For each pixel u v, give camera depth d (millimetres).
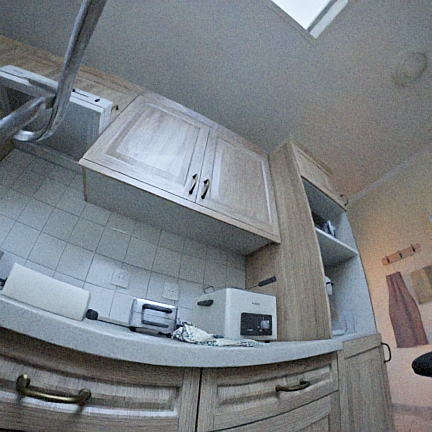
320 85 1346
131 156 778
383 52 968
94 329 249
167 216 941
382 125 1499
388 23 795
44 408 155
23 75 498
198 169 956
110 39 1113
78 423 166
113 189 795
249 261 1215
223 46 1195
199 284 1008
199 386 293
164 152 894
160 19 1019
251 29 1064
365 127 1572
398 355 1228
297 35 1046
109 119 766
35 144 752
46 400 143
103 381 224
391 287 1565
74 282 686
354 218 2375
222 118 1762
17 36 933
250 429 273
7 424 121
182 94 1571
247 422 280
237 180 1083
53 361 197
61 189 834
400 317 1360
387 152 1745
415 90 1112
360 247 2152
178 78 1441
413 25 745
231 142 1275
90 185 780
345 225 1224
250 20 1008
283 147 1300
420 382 953
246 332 582
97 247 818
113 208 921
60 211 786
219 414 270
